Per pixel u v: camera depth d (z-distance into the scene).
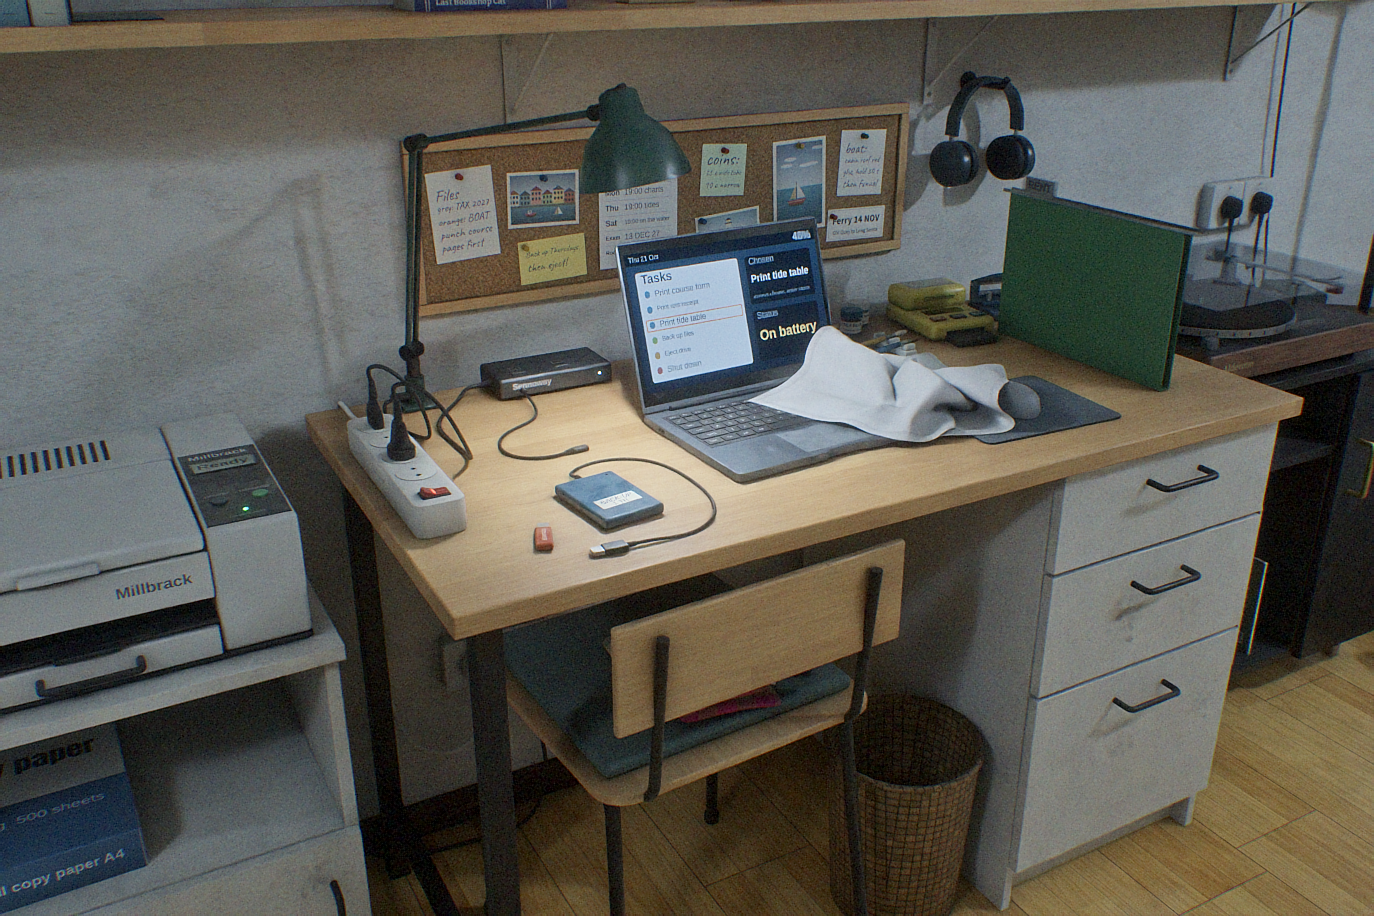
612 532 1.303
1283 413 1.669
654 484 1.416
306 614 1.319
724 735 1.461
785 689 1.510
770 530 1.307
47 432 1.501
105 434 1.474
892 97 1.938
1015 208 1.866
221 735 1.580
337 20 1.273
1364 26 2.425
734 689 1.349
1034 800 1.728
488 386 1.678
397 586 1.803
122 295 1.490
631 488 1.373
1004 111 2.057
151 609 1.235
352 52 1.524
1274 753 2.162
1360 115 2.511
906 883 1.720
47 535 1.229
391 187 1.603
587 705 1.478
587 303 1.799
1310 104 2.425
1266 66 2.328
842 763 1.575
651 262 1.580
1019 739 1.701
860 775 1.668
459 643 1.854
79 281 1.462
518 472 1.447
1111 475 1.571
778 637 1.359
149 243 1.485
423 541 1.283
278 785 1.488
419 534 1.285
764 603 1.331
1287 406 1.668
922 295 1.952
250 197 1.523
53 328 1.465
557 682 1.523
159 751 1.550
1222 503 1.708
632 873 1.884
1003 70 2.027
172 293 1.517
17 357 1.457
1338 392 2.108
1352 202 2.594
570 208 1.721
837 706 1.516
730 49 1.773
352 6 1.477
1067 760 1.734
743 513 1.345
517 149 1.656
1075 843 1.815
